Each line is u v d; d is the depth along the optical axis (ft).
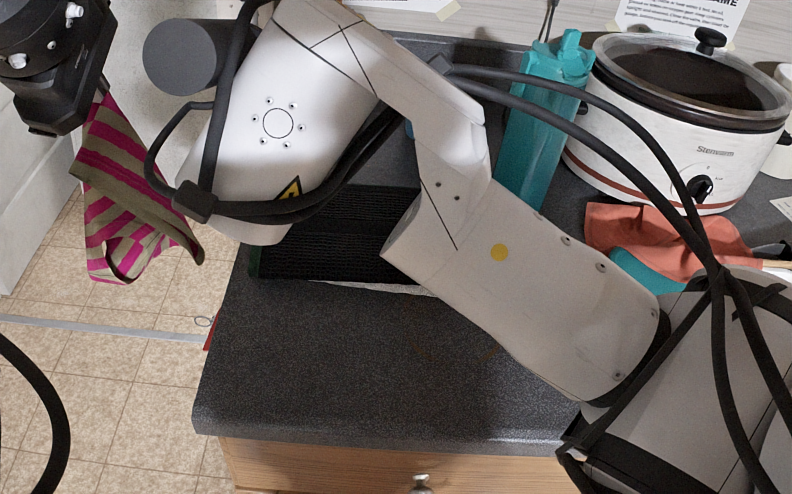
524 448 1.599
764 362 0.670
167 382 4.853
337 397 1.617
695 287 0.878
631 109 2.119
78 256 5.828
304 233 1.988
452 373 1.715
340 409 1.587
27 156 5.430
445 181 0.774
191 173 0.840
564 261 0.827
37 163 5.673
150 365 4.958
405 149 2.579
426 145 0.761
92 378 4.784
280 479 1.943
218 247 6.134
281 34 0.750
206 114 5.800
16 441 4.245
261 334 1.753
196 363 5.031
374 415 1.582
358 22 0.730
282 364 1.680
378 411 1.594
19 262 5.430
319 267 1.883
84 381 4.751
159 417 4.598
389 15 2.738
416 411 1.606
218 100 0.780
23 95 1.199
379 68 0.735
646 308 0.841
